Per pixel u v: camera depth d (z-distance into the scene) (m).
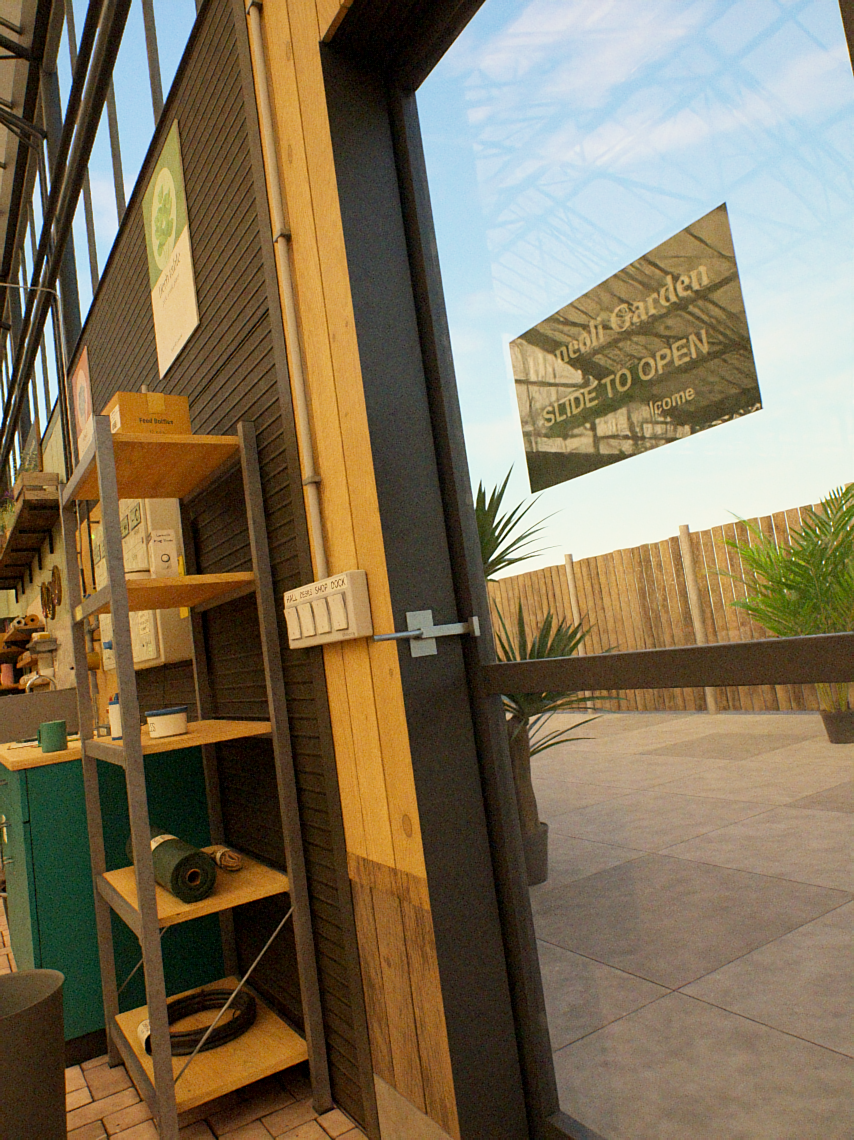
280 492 2.030
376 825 1.688
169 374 2.855
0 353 8.898
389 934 1.668
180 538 2.677
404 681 1.553
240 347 2.215
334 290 1.705
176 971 2.526
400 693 1.567
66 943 2.380
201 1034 2.035
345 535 1.730
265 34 1.938
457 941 1.525
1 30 5.020
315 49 1.712
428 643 1.592
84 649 2.443
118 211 3.613
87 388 4.199
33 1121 1.685
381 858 1.678
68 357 4.783
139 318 3.183
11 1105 1.657
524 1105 1.545
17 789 2.470
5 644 7.666
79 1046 2.365
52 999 1.767
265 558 2.076
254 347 2.123
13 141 5.810
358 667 1.715
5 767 2.897
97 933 2.427
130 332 3.330
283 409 1.972
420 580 1.609
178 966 2.532
